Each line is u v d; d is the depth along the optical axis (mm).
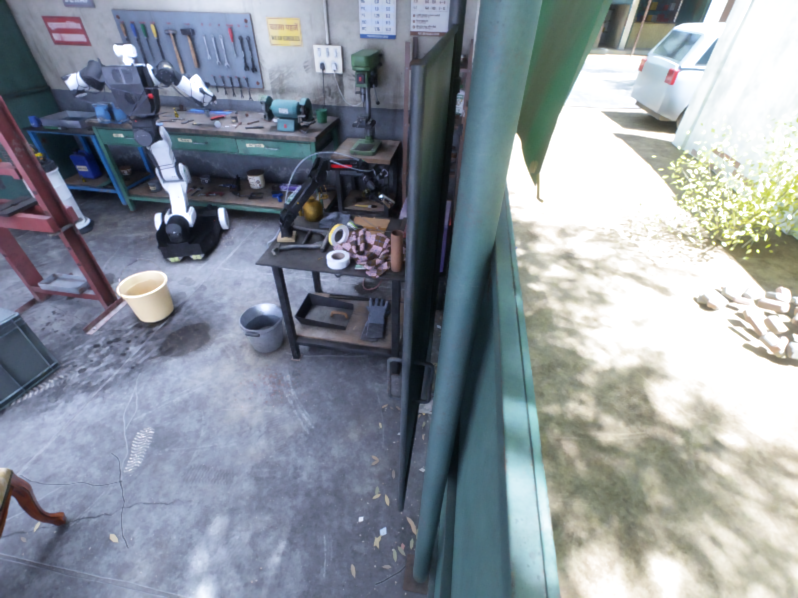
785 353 2356
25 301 2742
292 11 3128
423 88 441
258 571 1493
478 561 496
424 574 1405
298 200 1938
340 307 2455
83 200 4042
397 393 2164
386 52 3194
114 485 1742
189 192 3813
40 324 2559
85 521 1623
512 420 325
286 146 3166
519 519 264
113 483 1749
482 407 642
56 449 1872
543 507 270
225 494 1718
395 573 1495
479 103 416
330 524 1629
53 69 3767
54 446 1884
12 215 2195
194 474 1787
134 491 1723
